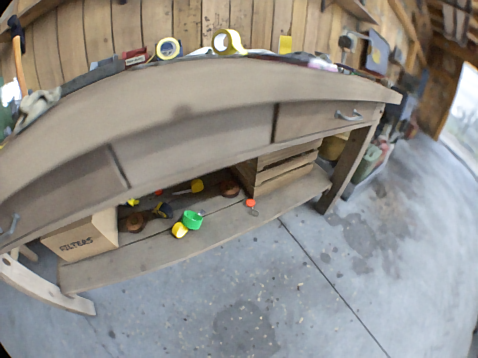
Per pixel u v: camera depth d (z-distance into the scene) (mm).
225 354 465
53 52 231
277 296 685
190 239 613
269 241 911
